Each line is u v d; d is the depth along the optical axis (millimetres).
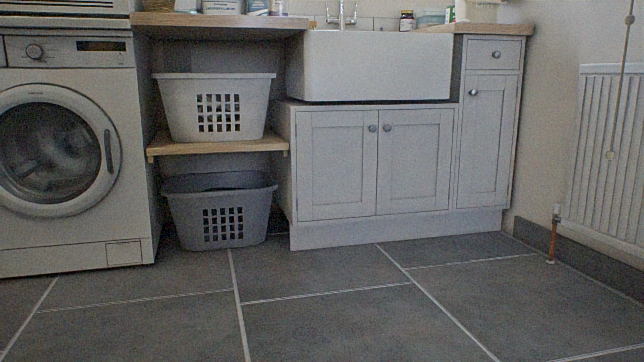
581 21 1625
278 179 2083
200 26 1523
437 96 1809
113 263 1685
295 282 1599
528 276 1646
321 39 1640
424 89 1788
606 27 1528
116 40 1523
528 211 1953
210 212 1832
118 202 1641
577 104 1587
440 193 1947
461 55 1838
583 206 1582
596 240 1541
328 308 1422
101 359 1169
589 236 1566
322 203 1827
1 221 1557
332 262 1769
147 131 1774
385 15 2306
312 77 1664
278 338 1261
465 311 1404
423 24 2055
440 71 1787
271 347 1220
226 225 1871
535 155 1892
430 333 1285
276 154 2096
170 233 2093
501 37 1859
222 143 1745
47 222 1595
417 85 1776
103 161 1558
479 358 1171
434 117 1862
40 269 1625
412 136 1864
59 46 1484
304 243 1889
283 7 1913
